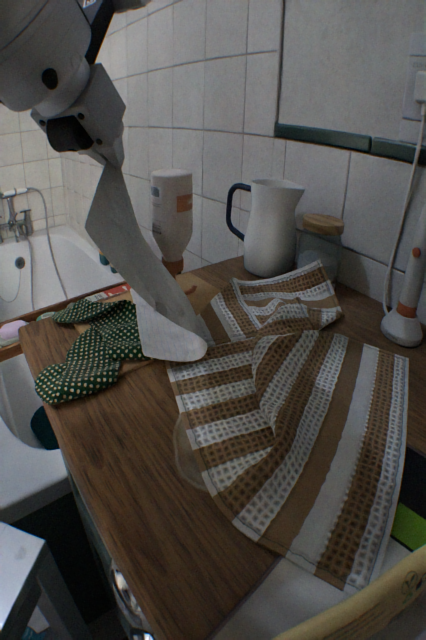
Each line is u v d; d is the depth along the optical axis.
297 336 0.411
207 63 0.771
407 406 0.360
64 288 1.986
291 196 0.577
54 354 0.424
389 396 0.374
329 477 0.284
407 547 0.227
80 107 0.246
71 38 0.203
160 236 0.478
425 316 0.519
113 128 0.284
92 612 0.847
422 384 0.396
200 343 0.421
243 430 0.332
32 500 0.598
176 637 0.185
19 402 1.398
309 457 0.305
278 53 0.608
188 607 0.202
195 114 0.856
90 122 0.261
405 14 0.416
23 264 1.848
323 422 0.342
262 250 0.609
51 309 1.127
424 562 0.163
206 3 0.718
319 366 0.417
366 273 0.593
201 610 0.200
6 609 0.278
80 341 0.440
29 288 1.915
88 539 0.690
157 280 0.386
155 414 0.350
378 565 0.216
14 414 1.337
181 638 0.185
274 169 0.702
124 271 0.320
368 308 0.558
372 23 0.460
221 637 0.184
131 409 0.354
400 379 0.400
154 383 0.390
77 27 0.205
